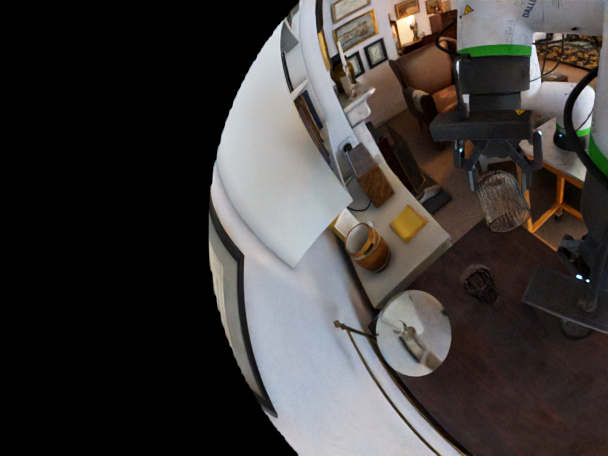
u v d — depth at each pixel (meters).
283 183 0.240
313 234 0.356
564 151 0.887
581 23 0.206
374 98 2.446
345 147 0.885
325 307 0.388
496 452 0.341
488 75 0.245
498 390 0.431
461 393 0.423
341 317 0.437
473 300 0.548
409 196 0.897
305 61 0.392
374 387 0.336
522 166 0.360
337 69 0.752
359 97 0.828
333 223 0.628
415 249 0.762
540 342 0.492
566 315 0.159
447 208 1.872
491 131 0.256
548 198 1.892
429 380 0.435
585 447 0.345
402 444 0.234
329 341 0.310
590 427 0.375
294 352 0.173
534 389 0.433
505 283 0.571
